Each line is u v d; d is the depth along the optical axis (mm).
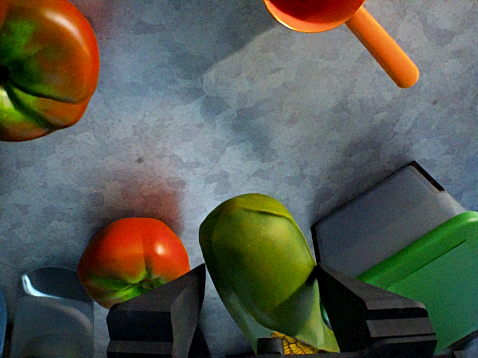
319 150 376
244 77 320
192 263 438
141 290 371
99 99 310
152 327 194
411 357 182
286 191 399
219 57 307
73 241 392
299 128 357
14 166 331
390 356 182
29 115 247
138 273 344
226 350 561
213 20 289
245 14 290
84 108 263
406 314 190
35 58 226
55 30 222
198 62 306
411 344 179
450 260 345
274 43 307
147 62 299
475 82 358
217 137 349
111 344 195
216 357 568
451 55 337
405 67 292
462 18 317
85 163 342
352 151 383
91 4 267
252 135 354
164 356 191
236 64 312
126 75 302
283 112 345
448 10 311
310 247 455
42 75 232
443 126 384
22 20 212
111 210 377
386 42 278
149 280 372
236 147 358
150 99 318
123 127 328
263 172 380
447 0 305
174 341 199
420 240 335
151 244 345
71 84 243
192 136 344
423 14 310
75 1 263
